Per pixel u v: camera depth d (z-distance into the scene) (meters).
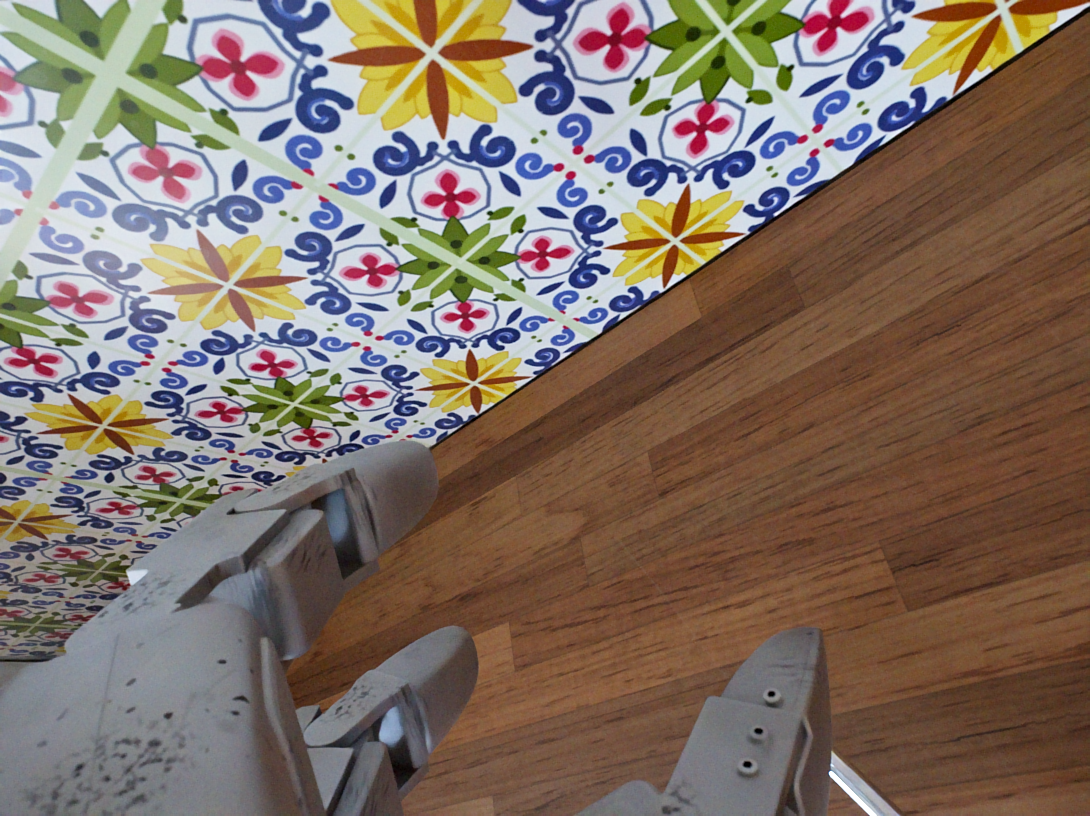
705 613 0.257
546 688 0.298
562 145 0.240
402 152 0.233
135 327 0.284
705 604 0.258
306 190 0.240
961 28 0.225
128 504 0.407
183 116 0.211
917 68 0.235
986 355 0.218
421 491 0.180
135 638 0.097
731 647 0.247
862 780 0.196
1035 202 0.221
